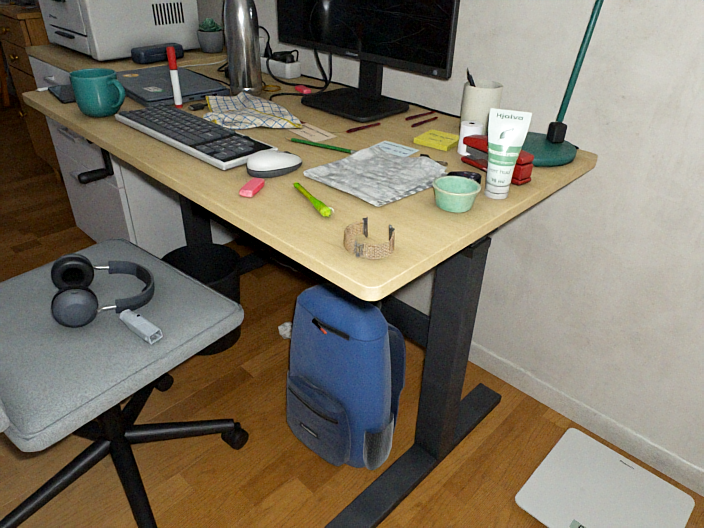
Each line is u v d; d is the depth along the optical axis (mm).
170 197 1793
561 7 1064
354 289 659
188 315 1010
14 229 2219
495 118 820
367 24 1164
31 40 2067
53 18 1692
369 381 1122
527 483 1223
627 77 1027
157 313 1013
